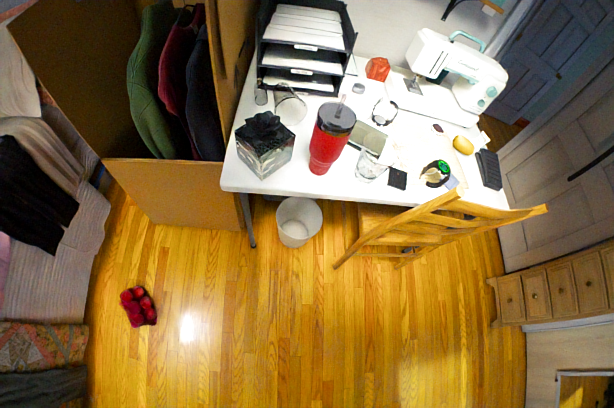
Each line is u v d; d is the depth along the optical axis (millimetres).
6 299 424
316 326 1126
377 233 760
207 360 978
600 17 631
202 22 592
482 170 694
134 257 1116
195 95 513
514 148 1407
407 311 1213
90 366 818
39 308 591
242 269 1192
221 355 1000
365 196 594
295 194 588
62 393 556
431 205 483
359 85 611
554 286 809
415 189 624
